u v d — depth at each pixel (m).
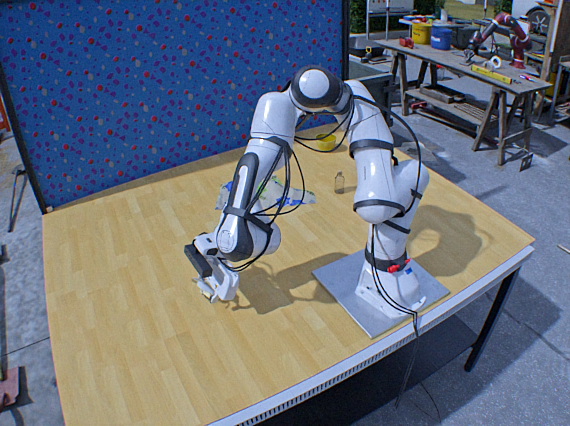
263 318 1.166
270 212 1.586
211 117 1.883
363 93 0.973
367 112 0.969
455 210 1.550
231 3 1.627
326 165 1.865
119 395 0.950
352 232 1.468
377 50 4.982
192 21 1.589
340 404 1.590
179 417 0.907
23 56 1.289
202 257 1.089
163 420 0.898
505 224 1.463
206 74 1.756
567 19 4.003
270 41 1.819
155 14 1.492
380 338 1.088
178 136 1.848
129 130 1.709
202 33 1.642
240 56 1.789
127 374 1.007
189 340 1.106
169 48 1.606
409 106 4.744
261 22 1.745
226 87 1.839
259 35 1.776
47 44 1.320
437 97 4.175
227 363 1.042
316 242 1.432
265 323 1.151
